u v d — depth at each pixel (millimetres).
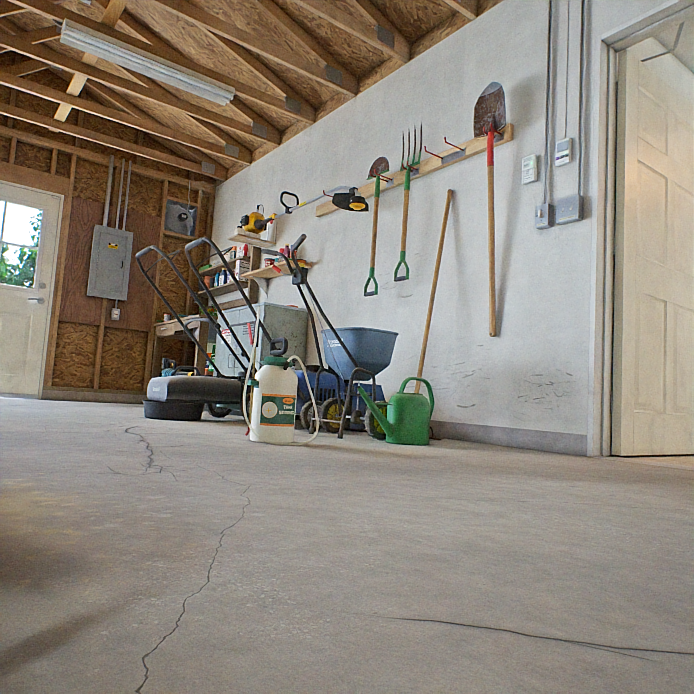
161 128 5337
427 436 2705
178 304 6400
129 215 6024
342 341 2819
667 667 452
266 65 4630
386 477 1468
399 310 3752
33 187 5482
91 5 4628
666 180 3028
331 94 4705
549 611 562
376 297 3965
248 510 953
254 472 1410
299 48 4339
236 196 6118
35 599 511
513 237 3058
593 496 1358
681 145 3155
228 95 4403
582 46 2808
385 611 535
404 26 3844
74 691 364
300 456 1844
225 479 1270
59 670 389
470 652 457
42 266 5506
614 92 2818
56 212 5600
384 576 641
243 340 4642
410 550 760
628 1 2663
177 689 374
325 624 496
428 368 3475
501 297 3081
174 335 5722
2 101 5429
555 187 2878
